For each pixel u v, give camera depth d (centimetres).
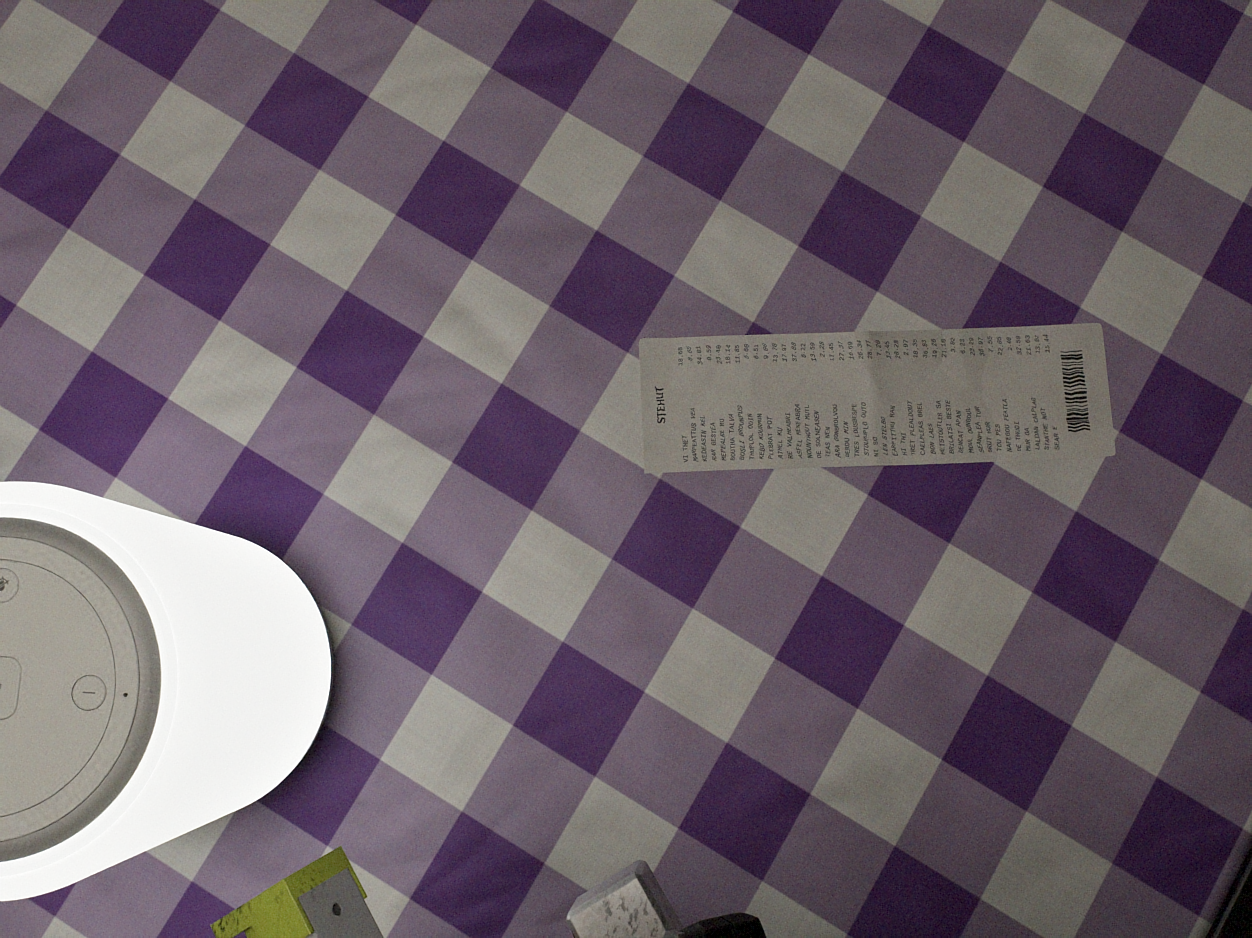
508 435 51.2
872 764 49.3
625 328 51.9
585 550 50.5
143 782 32.6
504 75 53.6
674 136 53.2
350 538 50.5
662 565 50.4
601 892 34.8
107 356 51.6
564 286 52.2
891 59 53.8
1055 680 49.8
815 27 54.0
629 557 50.5
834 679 49.8
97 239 52.4
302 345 51.7
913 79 53.6
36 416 51.2
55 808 32.2
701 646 49.9
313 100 53.3
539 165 53.0
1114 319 52.1
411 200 52.7
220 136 53.1
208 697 33.5
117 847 32.6
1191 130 53.3
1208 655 50.0
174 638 33.2
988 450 51.1
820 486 50.9
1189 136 53.3
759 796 49.1
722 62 53.7
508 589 50.2
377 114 53.3
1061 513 50.8
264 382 51.5
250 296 52.0
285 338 51.8
